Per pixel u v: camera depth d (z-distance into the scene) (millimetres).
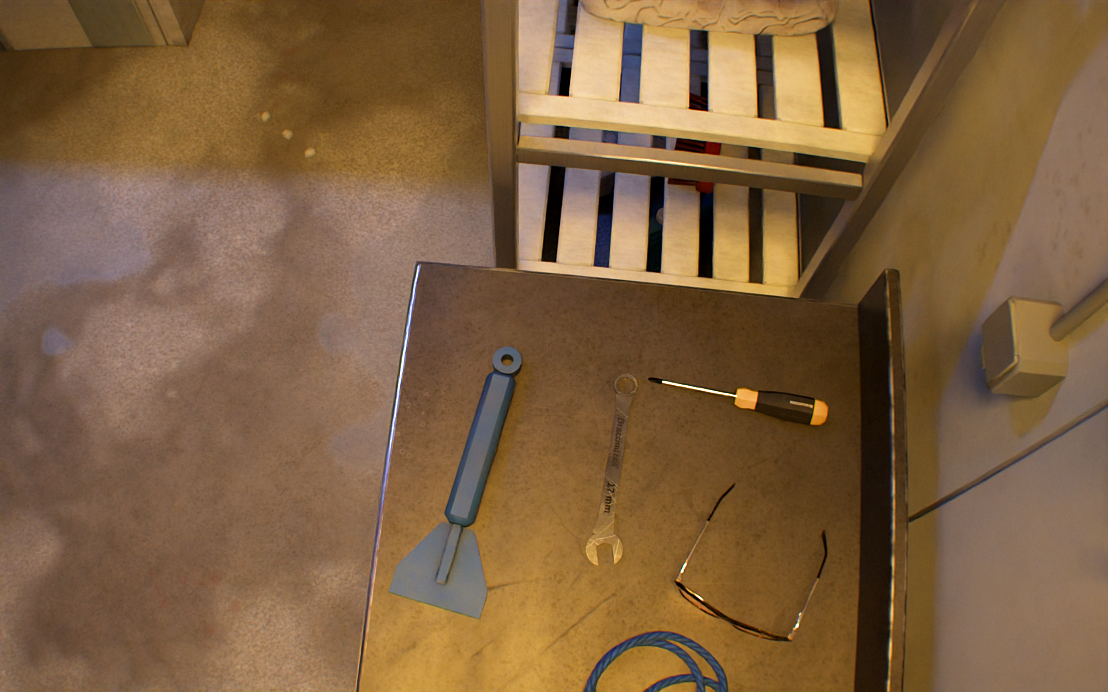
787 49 1078
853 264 1409
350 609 1836
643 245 1447
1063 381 735
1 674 1741
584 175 1490
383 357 2032
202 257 2111
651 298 1106
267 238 2131
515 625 968
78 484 1907
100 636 1789
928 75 839
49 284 2080
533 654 958
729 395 1052
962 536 912
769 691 946
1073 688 637
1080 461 690
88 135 2236
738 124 1034
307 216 2153
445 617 970
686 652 953
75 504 1890
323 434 1967
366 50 2334
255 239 2130
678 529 1009
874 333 1034
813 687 947
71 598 1815
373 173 2198
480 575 983
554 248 1897
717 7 1041
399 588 975
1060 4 746
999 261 887
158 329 2044
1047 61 780
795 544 1005
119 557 1853
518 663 954
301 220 2149
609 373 1072
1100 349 675
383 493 1016
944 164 1051
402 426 1044
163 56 2329
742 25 1064
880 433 981
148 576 1842
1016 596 770
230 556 1866
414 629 964
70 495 1897
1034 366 729
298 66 2314
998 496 840
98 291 2075
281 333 2047
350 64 2316
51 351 2018
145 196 2169
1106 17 662
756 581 989
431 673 947
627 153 1049
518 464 1032
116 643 1786
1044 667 692
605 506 1011
